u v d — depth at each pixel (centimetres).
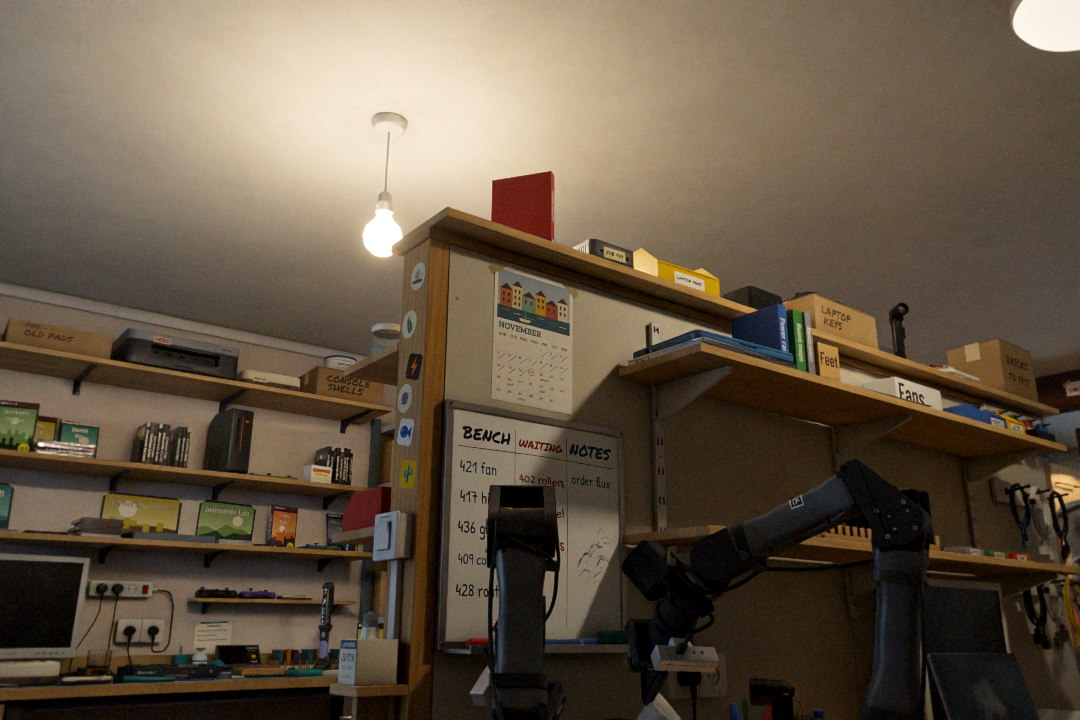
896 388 234.5
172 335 381.1
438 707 146.5
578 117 232.1
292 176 263.5
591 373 184.9
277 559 386.9
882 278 336.9
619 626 172.5
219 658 350.3
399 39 202.1
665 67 211.5
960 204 278.7
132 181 267.4
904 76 214.9
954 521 261.4
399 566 152.1
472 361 166.6
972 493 269.0
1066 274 332.6
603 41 202.3
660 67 211.5
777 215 286.2
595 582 171.3
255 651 360.5
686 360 175.6
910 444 252.6
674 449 195.2
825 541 180.0
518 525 109.5
